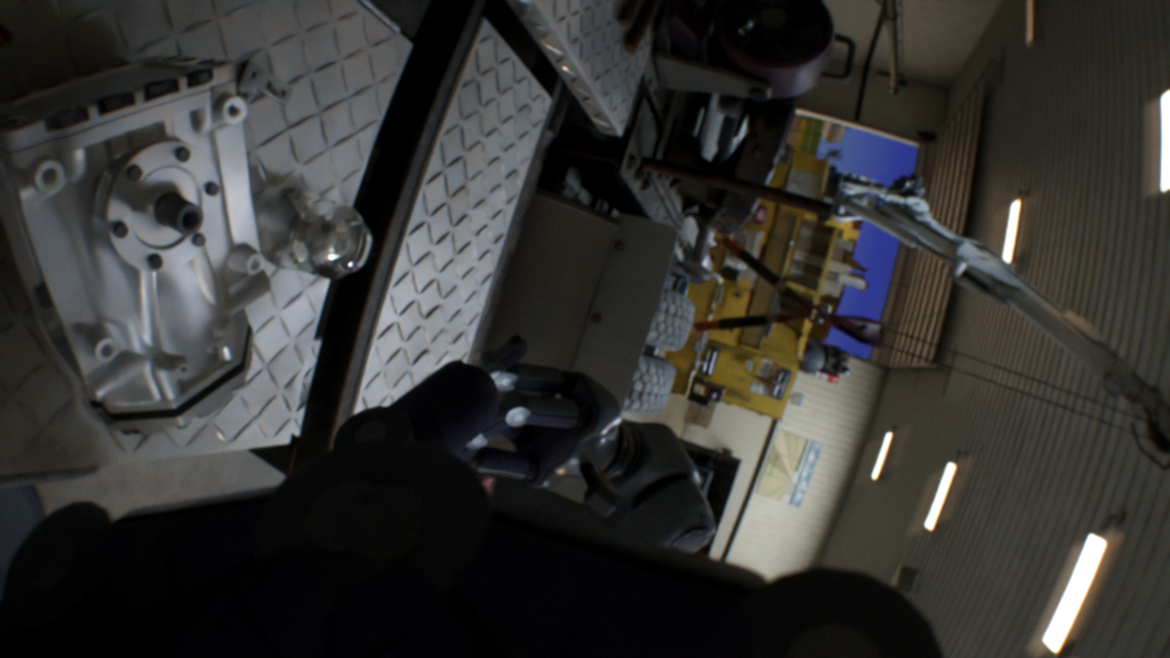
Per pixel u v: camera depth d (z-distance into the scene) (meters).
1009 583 5.208
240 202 0.324
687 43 1.082
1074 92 6.266
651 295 1.176
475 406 0.134
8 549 0.713
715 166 1.521
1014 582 5.136
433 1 0.796
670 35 1.075
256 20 0.395
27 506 0.758
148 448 0.418
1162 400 2.876
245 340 0.374
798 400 5.018
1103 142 5.312
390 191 0.624
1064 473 4.922
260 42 0.408
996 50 10.451
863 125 15.980
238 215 0.326
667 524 0.514
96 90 0.226
